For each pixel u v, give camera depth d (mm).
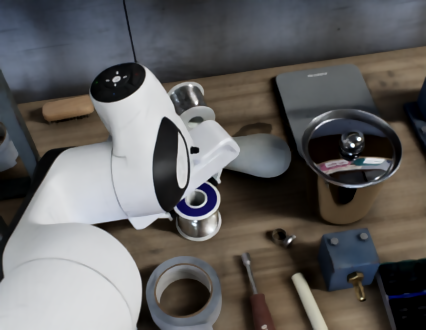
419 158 1020
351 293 870
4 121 864
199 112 1026
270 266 903
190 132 850
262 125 1081
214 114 1045
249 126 1081
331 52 1174
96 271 426
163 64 1128
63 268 414
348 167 839
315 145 869
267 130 1073
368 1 1085
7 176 1034
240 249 924
